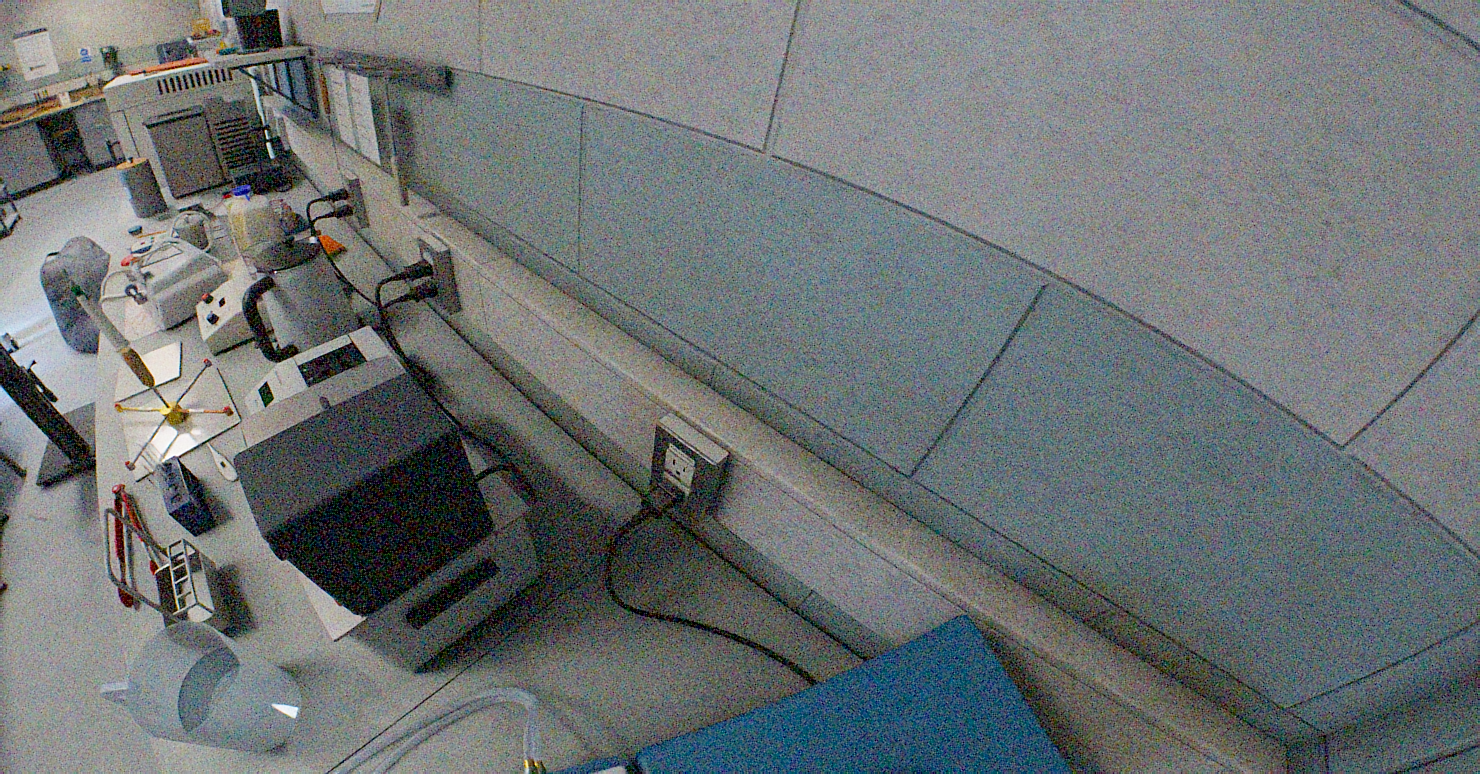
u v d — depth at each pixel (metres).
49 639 0.661
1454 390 0.111
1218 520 0.223
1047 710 0.320
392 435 0.294
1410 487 0.137
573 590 0.544
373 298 0.908
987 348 0.281
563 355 0.524
